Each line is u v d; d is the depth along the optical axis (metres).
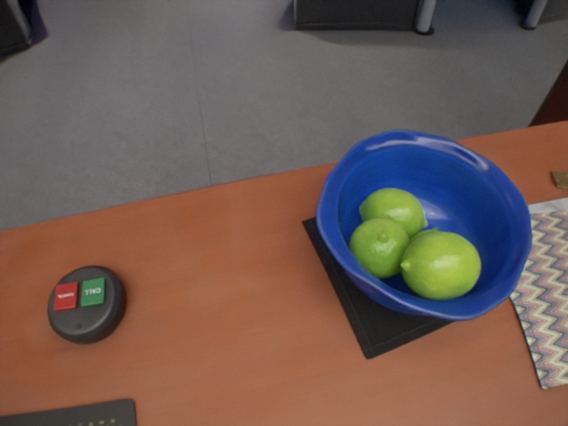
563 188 0.405
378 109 1.547
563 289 0.329
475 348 0.308
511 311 0.325
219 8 2.098
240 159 1.402
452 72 1.699
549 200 0.396
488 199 0.314
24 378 0.299
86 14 2.165
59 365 0.307
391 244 0.275
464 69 1.714
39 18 2.198
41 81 1.764
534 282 0.335
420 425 0.275
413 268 0.249
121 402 0.288
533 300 0.325
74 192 1.336
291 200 0.405
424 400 0.286
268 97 1.605
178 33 1.948
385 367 0.304
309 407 0.288
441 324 0.321
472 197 0.331
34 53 1.935
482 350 0.307
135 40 1.931
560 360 0.292
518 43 1.871
